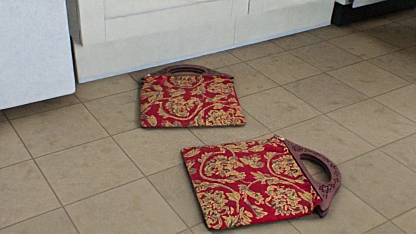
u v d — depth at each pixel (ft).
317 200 3.751
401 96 5.361
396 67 5.945
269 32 6.412
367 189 4.037
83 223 3.549
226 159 4.100
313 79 5.588
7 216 3.579
